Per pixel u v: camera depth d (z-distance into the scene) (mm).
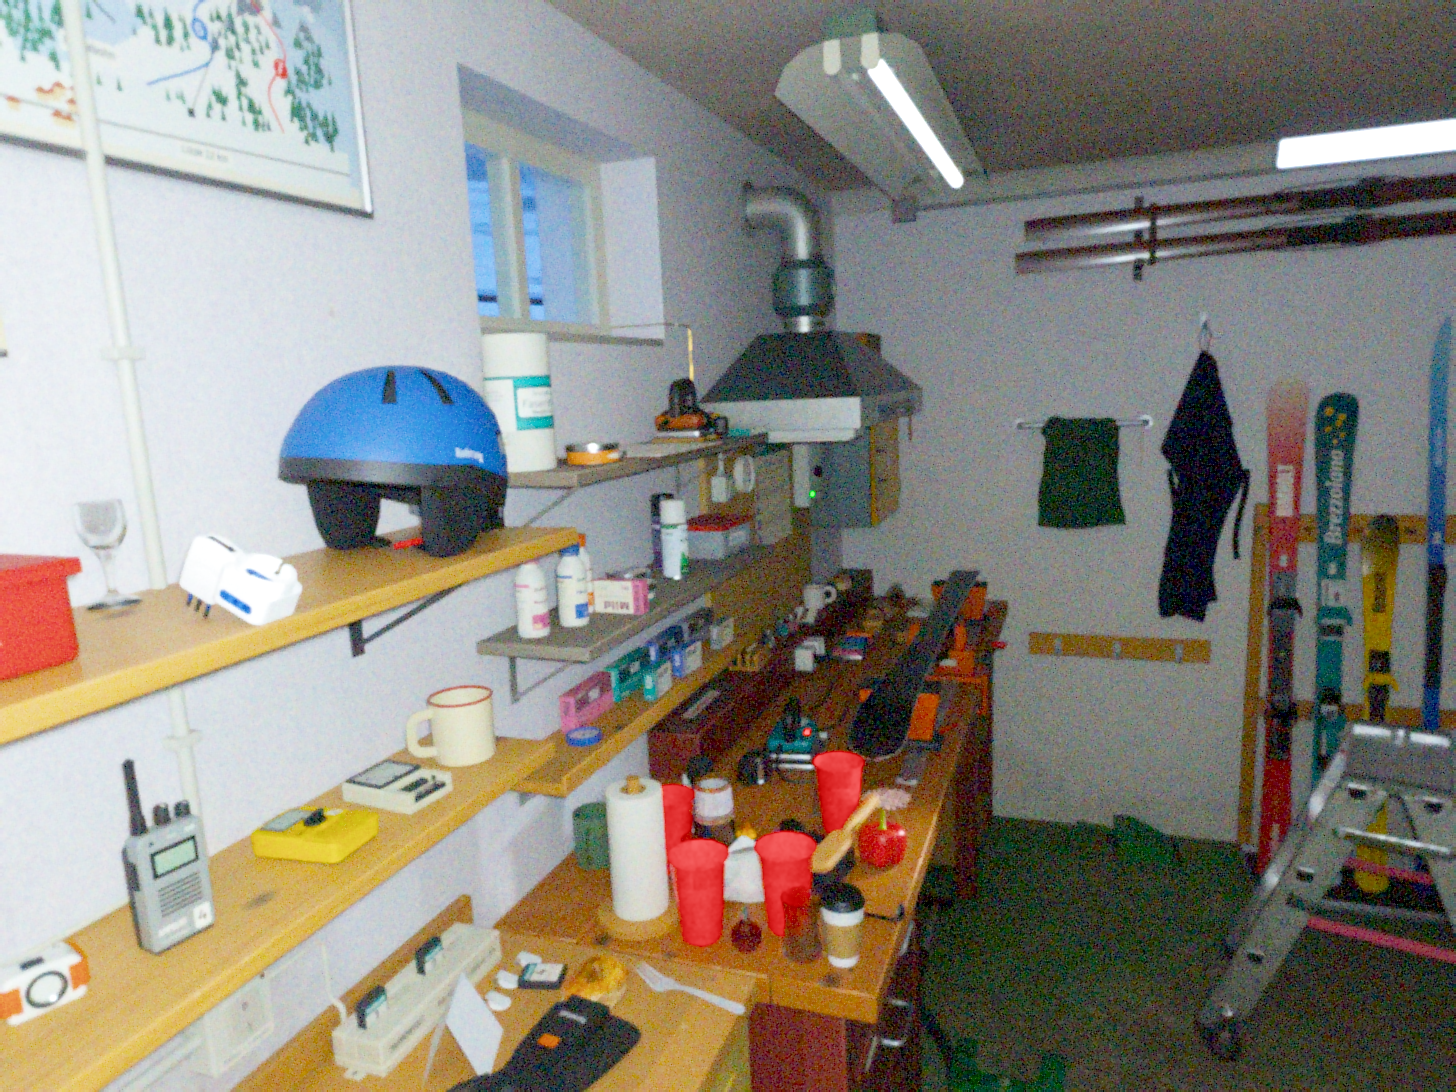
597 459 1469
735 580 2517
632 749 2004
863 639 2983
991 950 2833
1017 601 3519
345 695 1217
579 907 1564
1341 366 3033
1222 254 3038
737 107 2308
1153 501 3296
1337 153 2829
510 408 1394
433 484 1014
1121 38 1944
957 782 3046
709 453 1839
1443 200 2866
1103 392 3290
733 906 1546
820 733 2243
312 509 1112
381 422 992
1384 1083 2248
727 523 2067
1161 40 1968
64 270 873
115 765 928
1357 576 3121
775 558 2842
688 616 2205
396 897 1316
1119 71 2163
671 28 1777
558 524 1703
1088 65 2109
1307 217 2993
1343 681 3191
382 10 1256
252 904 923
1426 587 2948
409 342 1319
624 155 2023
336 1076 1142
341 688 1210
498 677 1537
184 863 856
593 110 1793
